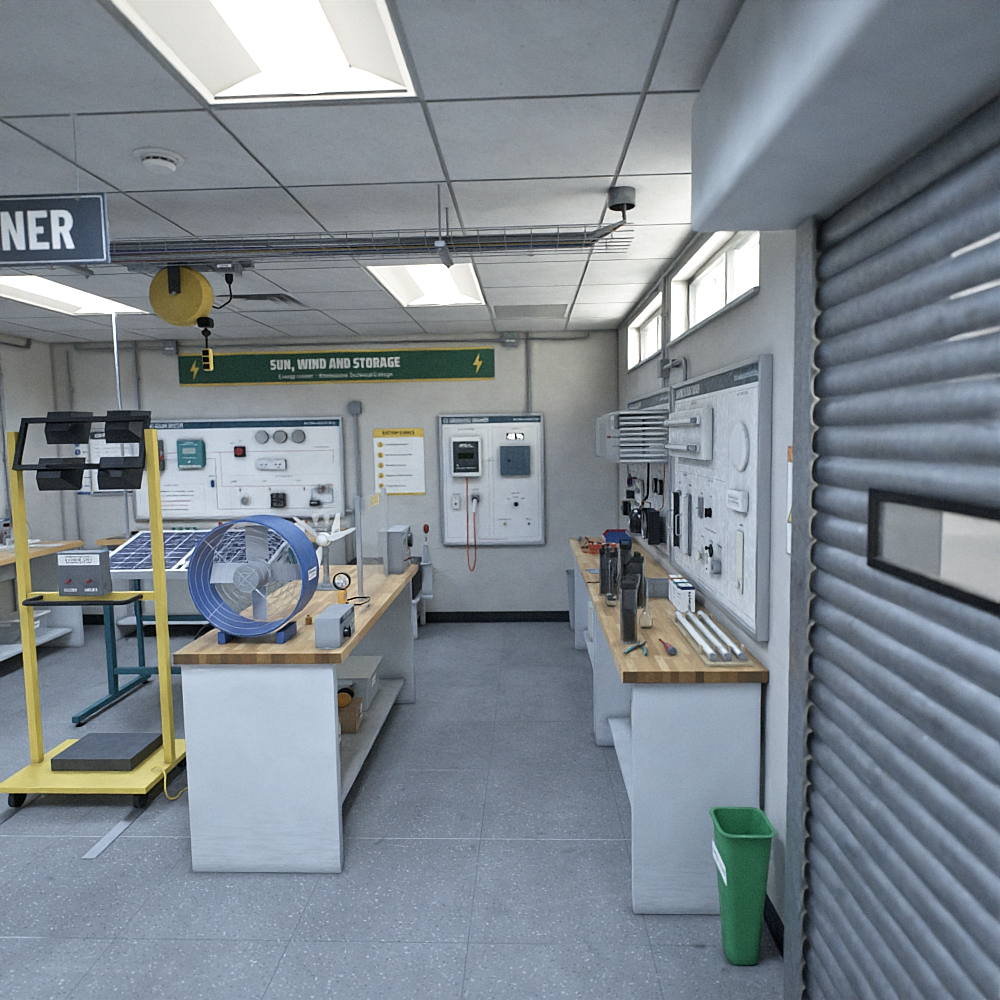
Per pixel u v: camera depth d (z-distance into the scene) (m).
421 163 2.370
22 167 2.343
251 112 1.981
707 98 1.712
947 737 1.261
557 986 2.173
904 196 1.396
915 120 1.236
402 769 3.616
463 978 2.212
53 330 5.698
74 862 2.862
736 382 2.609
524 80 1.829
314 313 5.143
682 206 2.868
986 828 1.175
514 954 2.311
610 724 3.734
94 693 4.797
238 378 6.365
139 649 4.922
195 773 2.749
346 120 2.041
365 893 2.634
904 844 1.417
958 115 1.219
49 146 2.183
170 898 2.626
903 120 1.235
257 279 4.027
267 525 2.736
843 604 1.677
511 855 2.857
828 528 1.756
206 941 2.396
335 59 1.799
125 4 1.500
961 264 1.204
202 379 6.378
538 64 1.752
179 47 1.697
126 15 1.535
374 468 6.385
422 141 2.195
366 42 1.733
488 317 5.449
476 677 4.981
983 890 1.168
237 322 5.470
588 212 2.924
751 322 2.519
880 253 1.507
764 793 2.450
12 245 2.009
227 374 6.363
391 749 3.851
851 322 1.617
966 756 1.209
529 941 2.369
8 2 1.470
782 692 2.260
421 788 3.417
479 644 5.773
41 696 4.758
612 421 3.990
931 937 1.340
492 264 3.774
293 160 2.326
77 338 6.153
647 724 2.433
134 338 6.211
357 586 3.861
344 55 1.843
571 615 6.124
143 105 1.928
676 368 3.801
